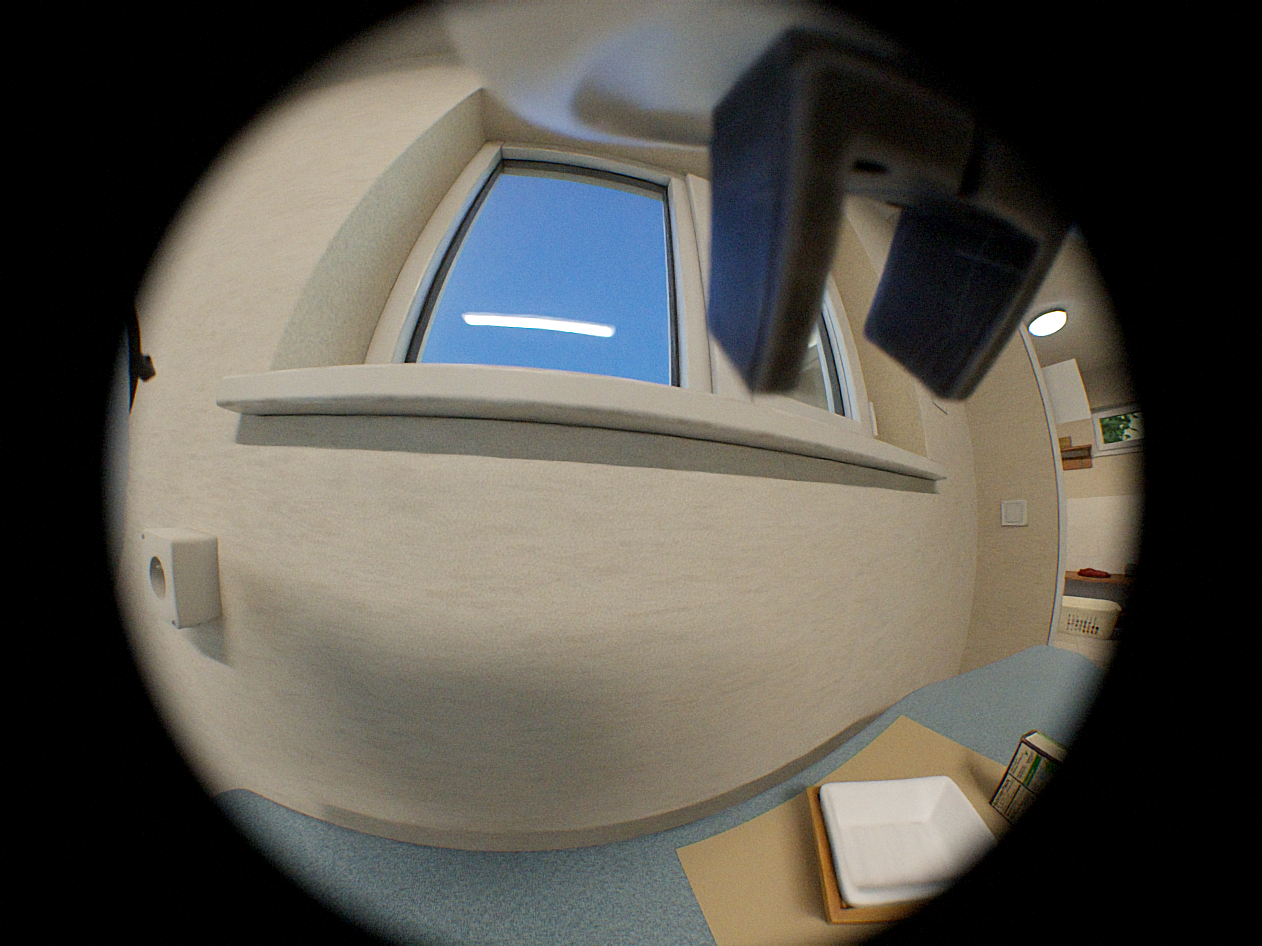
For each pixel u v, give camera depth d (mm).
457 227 318
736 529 214
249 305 110
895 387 413
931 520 335
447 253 316
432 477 161
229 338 103
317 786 86
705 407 183
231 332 104
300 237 127
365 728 119
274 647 104
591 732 167
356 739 114
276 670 101
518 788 144
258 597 106
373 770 112
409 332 287
